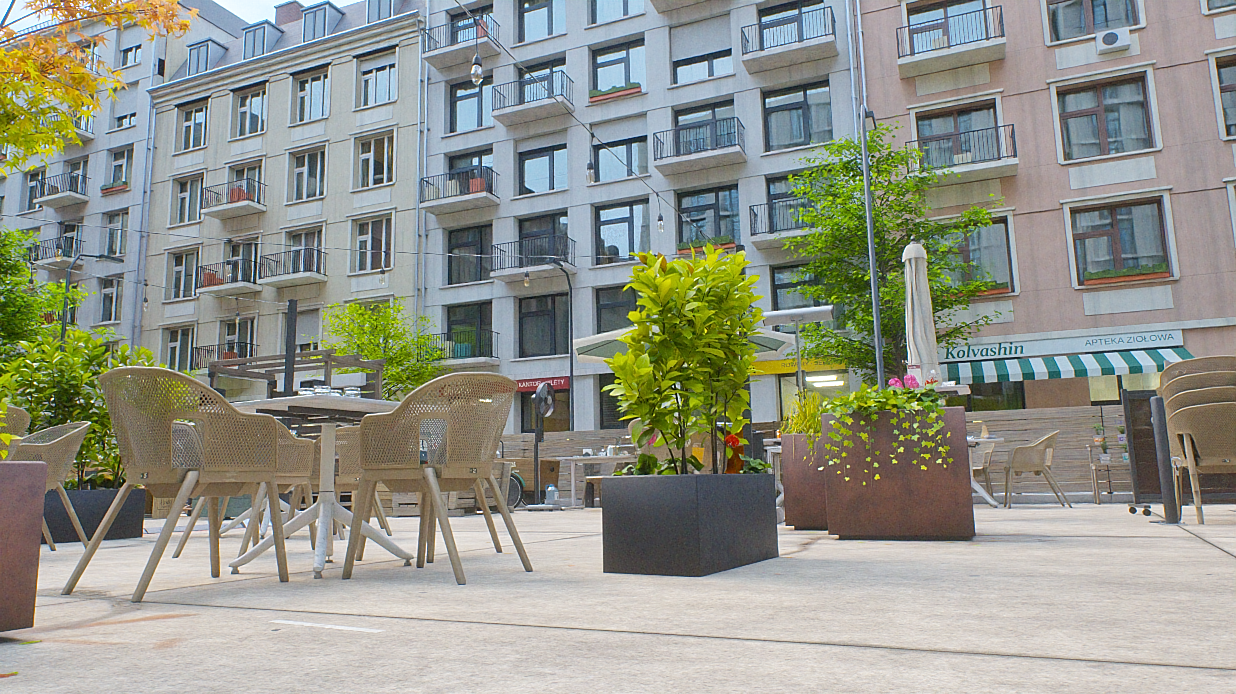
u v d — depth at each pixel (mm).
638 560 3238
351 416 3768
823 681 1474
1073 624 1977
